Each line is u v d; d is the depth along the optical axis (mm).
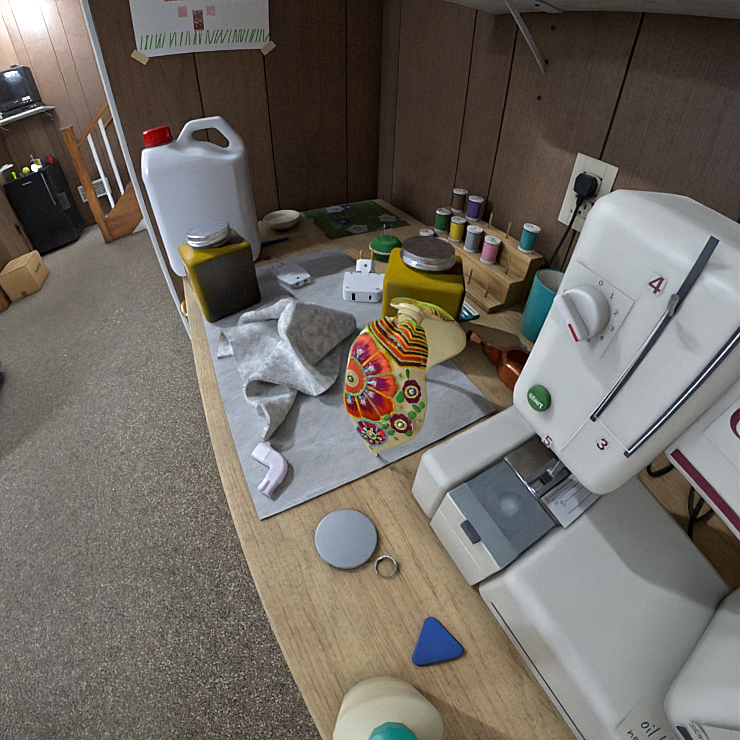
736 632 116
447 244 396
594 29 262
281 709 643
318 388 385
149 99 490
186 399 1334
